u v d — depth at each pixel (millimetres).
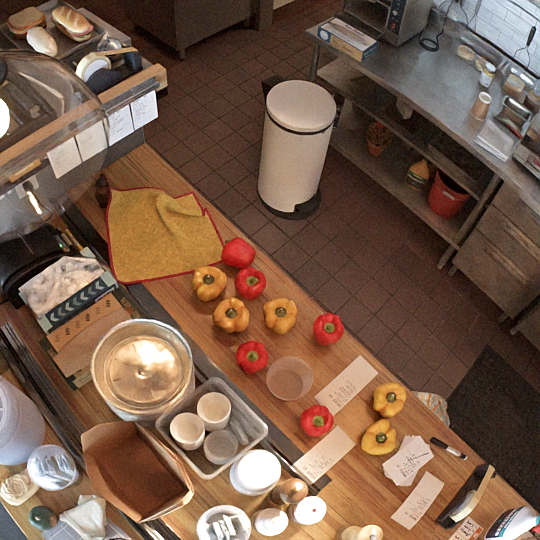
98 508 1010
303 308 1353
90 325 1278
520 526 741
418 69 2207
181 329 1329
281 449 1115
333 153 3099
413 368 2238
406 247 2669
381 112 2456
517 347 2225
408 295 2489
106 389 1064
